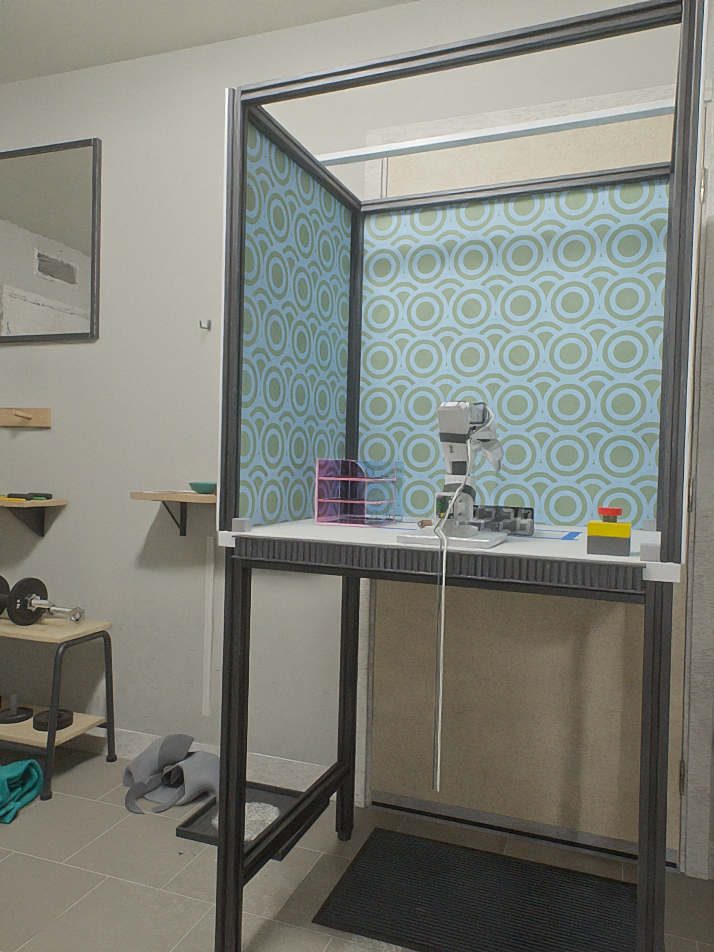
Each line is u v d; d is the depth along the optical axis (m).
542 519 1.840
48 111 2.611
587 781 1.985
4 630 2.311
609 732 1.964
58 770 2.410
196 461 2.409
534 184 1.821
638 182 1.750
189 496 2.186
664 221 1.729
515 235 1.862
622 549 1.189
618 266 1.768
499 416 1.880
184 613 2.430
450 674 2.115
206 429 2.395
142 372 2.481
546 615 2.019
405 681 2.163
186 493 2.278
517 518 1.503
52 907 1.685
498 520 1.517
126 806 2.156
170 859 1.892
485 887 1.795
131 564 2.503
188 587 2.423
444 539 1.230
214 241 2.379
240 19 2.245
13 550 2.685
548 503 1.834
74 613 2.430
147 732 2.484
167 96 2.437
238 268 1.417
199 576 2.408
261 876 1.824
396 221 1.986
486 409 1.387
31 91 2.636
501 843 2.015
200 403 2.402
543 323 1.837
